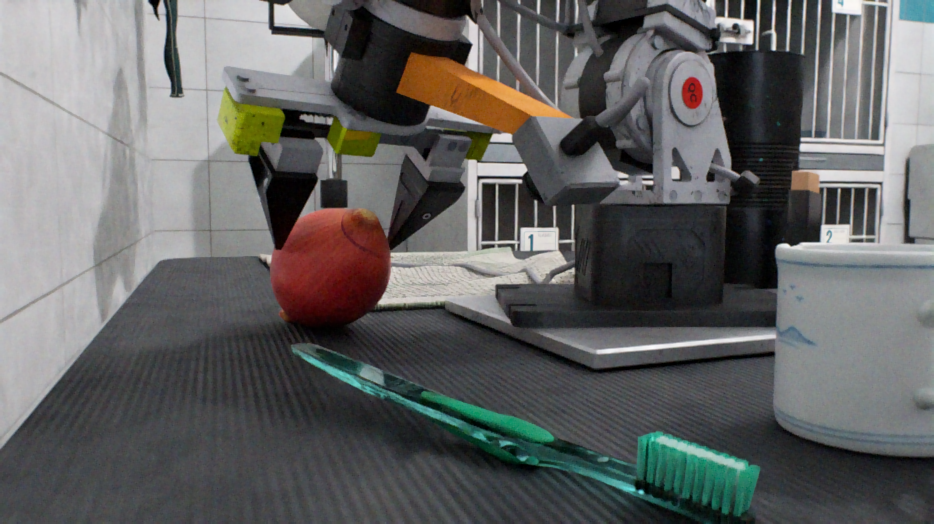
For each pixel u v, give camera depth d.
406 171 0.446
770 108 0.598
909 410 0.230
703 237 0.427
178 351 0.387
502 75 2.362
